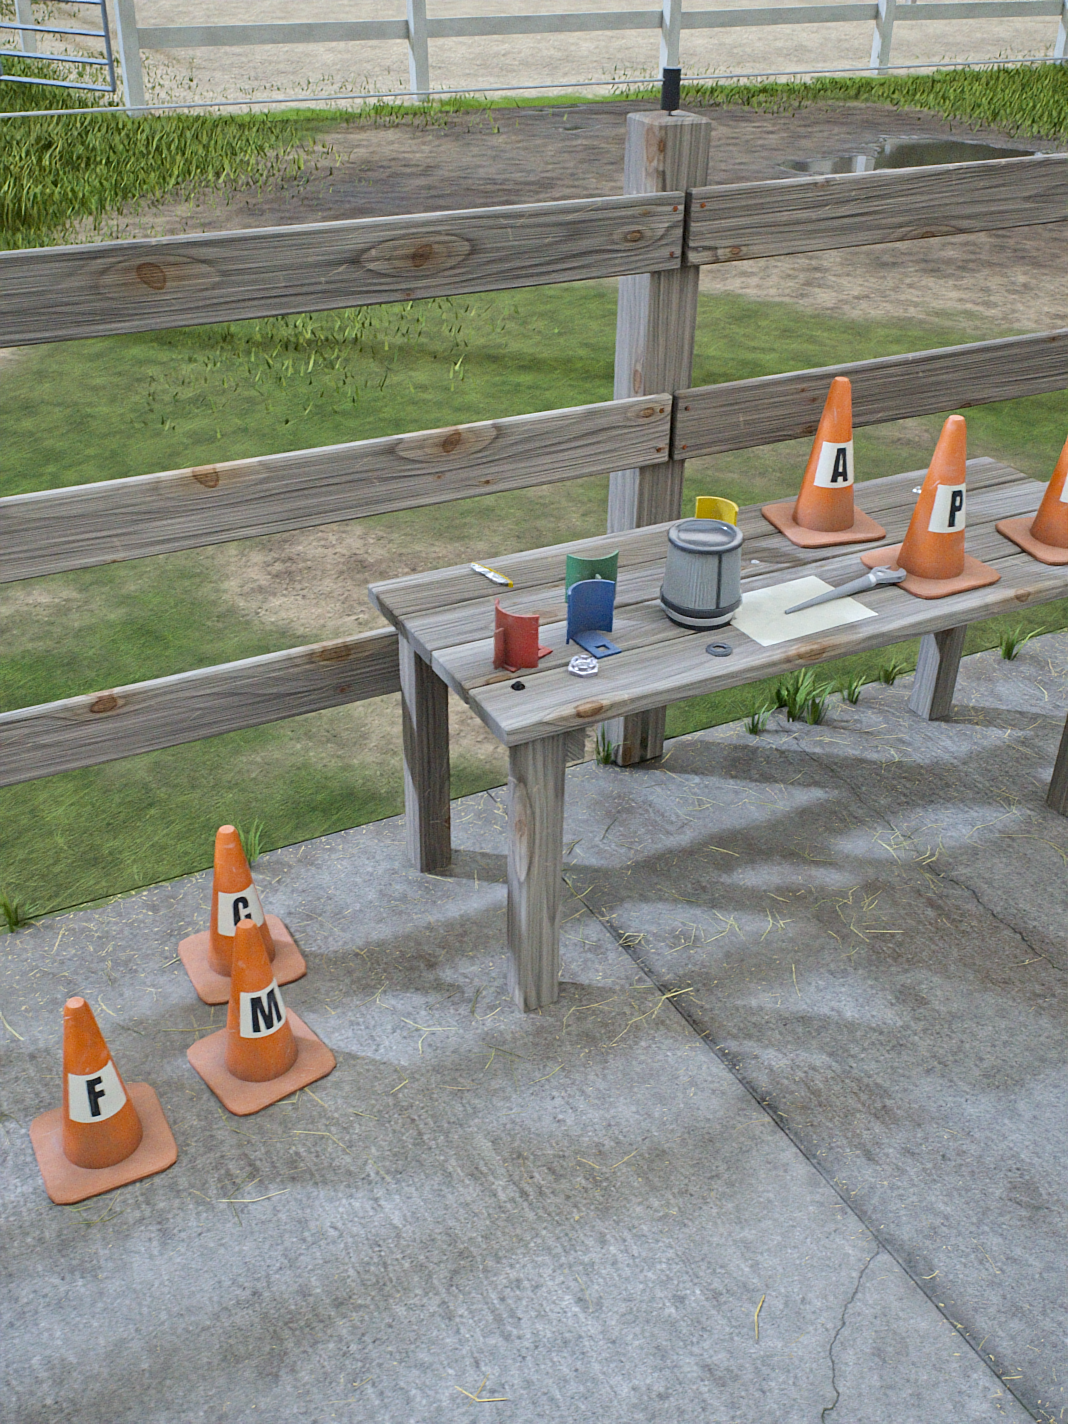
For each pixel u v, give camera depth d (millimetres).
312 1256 2067
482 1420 1856
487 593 2544
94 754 2511
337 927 2700
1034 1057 2440
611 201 2481
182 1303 1997
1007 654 3670
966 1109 2336
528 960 2449
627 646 2383
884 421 3035
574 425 2664
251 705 2618
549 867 2365
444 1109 2314
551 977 2499
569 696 2238
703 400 2780
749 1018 2509
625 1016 2508
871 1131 2291
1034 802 3105
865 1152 2254
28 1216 2118
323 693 2681
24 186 7935
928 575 2601
